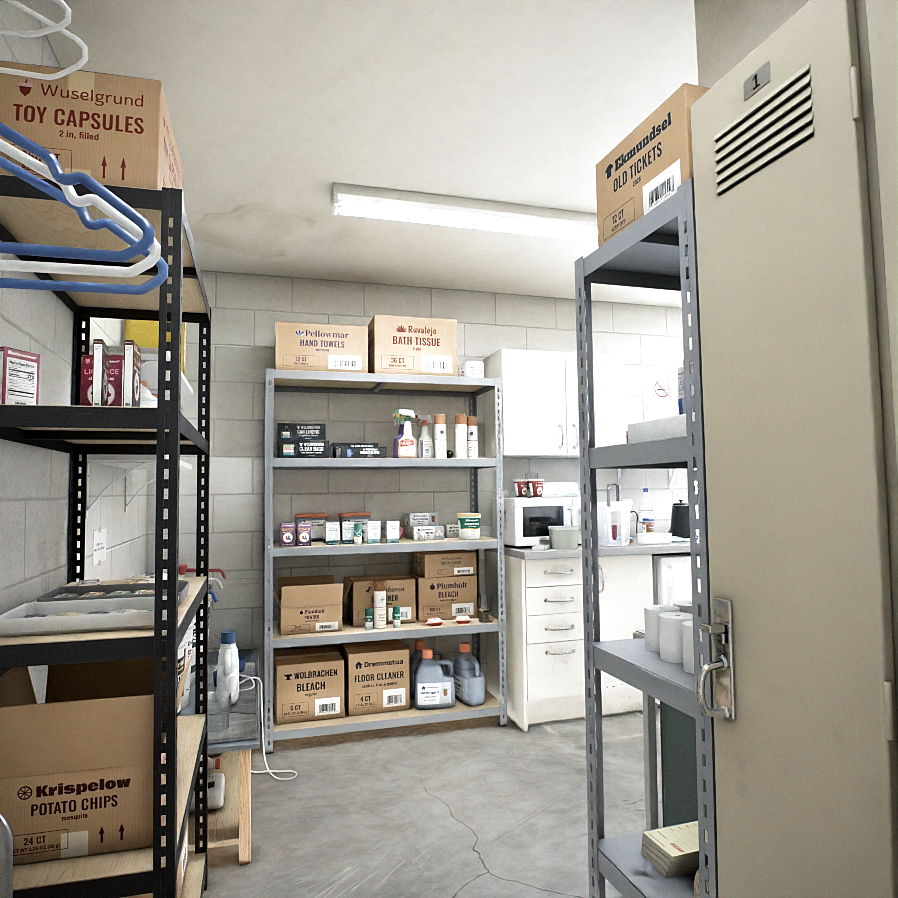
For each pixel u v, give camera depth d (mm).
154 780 1202
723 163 927
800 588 793
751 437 875
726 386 922
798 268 798
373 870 2095
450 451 3550
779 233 828
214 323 3541
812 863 768
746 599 881
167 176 1445
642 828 2333
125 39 1718
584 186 2614
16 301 1520
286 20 1662
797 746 793
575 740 3174
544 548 3374
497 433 3479
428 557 3500
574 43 1764
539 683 3338
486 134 2221
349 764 2926
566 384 3769
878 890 684
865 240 714
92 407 1216
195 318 2125
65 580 1932
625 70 1881
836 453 744
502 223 2761
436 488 3834
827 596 754
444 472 3854
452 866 2113
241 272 3587
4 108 1258
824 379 761
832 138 749
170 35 1707
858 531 716
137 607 1442
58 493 1861
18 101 1266
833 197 748
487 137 2240
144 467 2702
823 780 755
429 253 3340
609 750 3044
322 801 2574
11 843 942
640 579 3541
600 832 1342
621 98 2019
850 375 727
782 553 821
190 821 2243
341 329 3323
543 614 3385
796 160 801
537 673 3339
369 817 2443
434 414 3859
